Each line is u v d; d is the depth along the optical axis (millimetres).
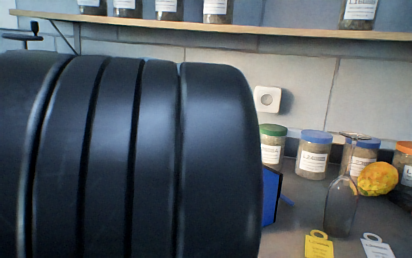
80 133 105
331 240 663
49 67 122
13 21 1231
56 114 107
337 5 977
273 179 662
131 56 1165
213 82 126
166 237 106
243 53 1073
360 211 787
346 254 625
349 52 1002
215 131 111
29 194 103
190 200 105
